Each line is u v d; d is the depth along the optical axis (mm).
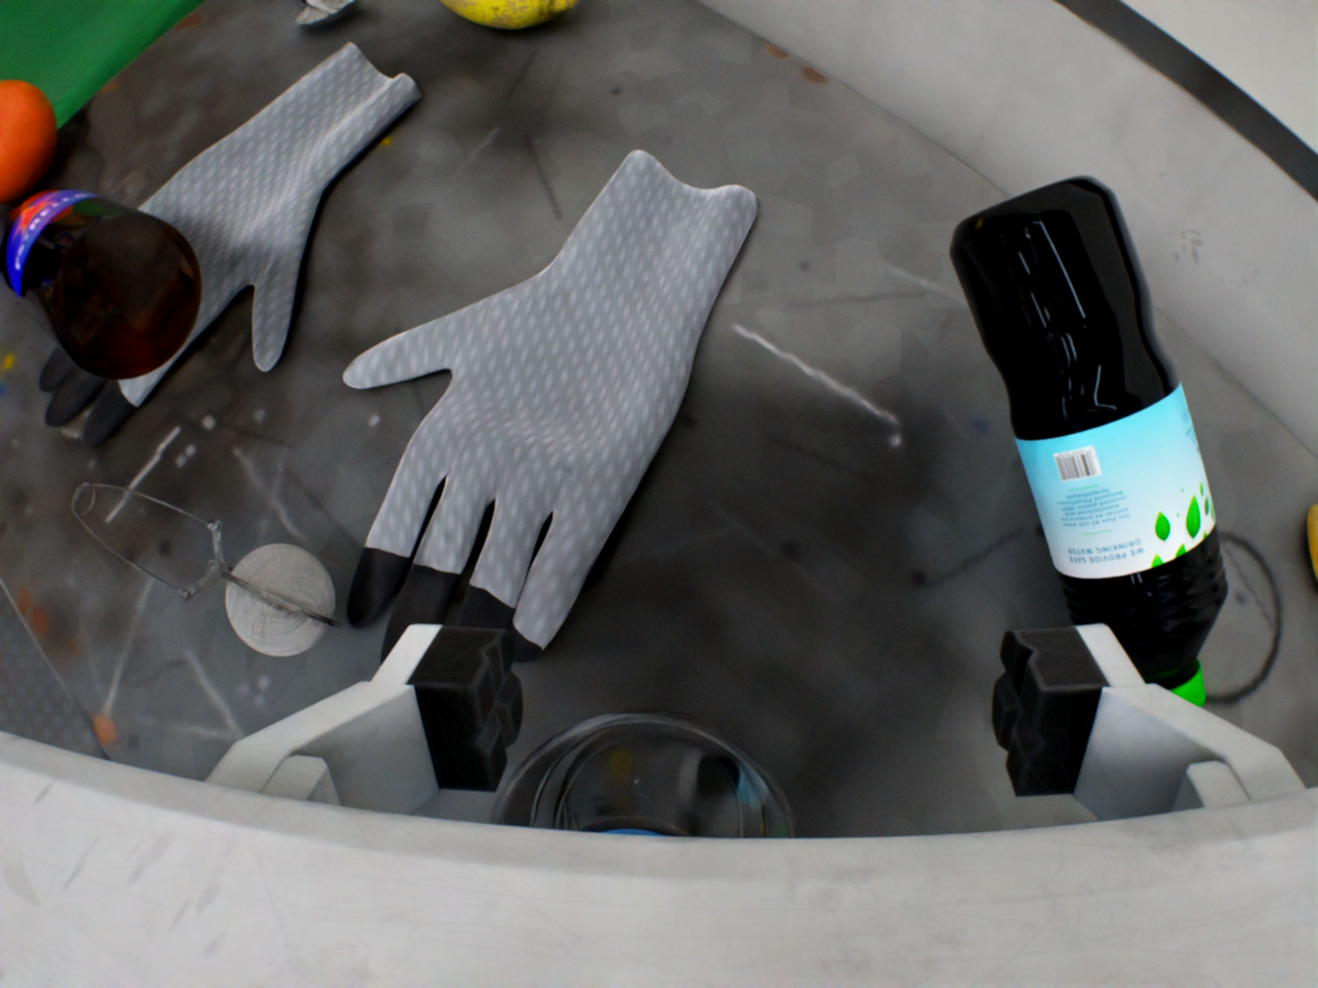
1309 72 193
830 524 319
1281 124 232
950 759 290
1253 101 235
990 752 290
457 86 392
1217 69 222
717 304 350
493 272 355
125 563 313
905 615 307
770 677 301
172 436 332
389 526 306
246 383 340
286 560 273
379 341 345
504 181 372
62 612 306
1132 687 90
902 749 291
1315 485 323
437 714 102
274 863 60
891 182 371
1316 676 294
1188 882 51
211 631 305
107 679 297
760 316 348
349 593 311
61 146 393
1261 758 72
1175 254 320
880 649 303
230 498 323
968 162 376
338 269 357
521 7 366
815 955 51
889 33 345
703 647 304
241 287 348
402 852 62
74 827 60
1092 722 93
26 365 346
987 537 317
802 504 321
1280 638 300
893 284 353
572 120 383
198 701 296
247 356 344
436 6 414
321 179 363
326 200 370
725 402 335
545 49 400
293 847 62
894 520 319
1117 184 318
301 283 356
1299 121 210
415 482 310
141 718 293
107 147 390
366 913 56
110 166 385
